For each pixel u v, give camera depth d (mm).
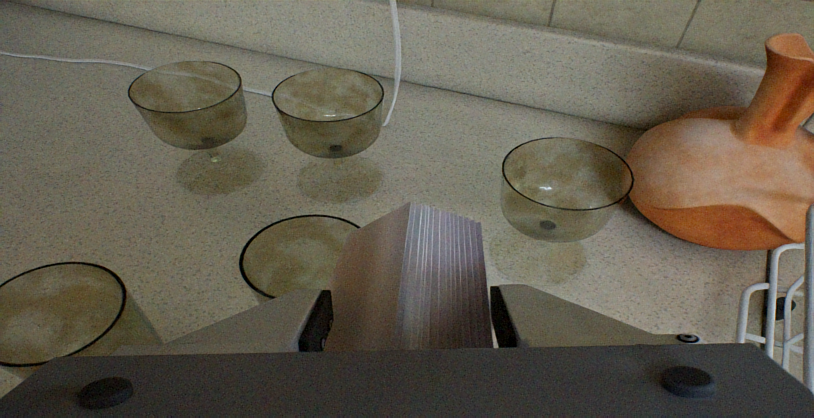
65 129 572
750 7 459
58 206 495
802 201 396
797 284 400
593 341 102
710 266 452
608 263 454
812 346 269
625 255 460
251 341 111
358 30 598
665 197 424
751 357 81
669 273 447
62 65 655
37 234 472
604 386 75
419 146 556
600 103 566
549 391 74
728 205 401
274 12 618
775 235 413
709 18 477
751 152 406
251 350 103
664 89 529
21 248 462
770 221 397
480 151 551
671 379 73
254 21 639
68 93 616
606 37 521
